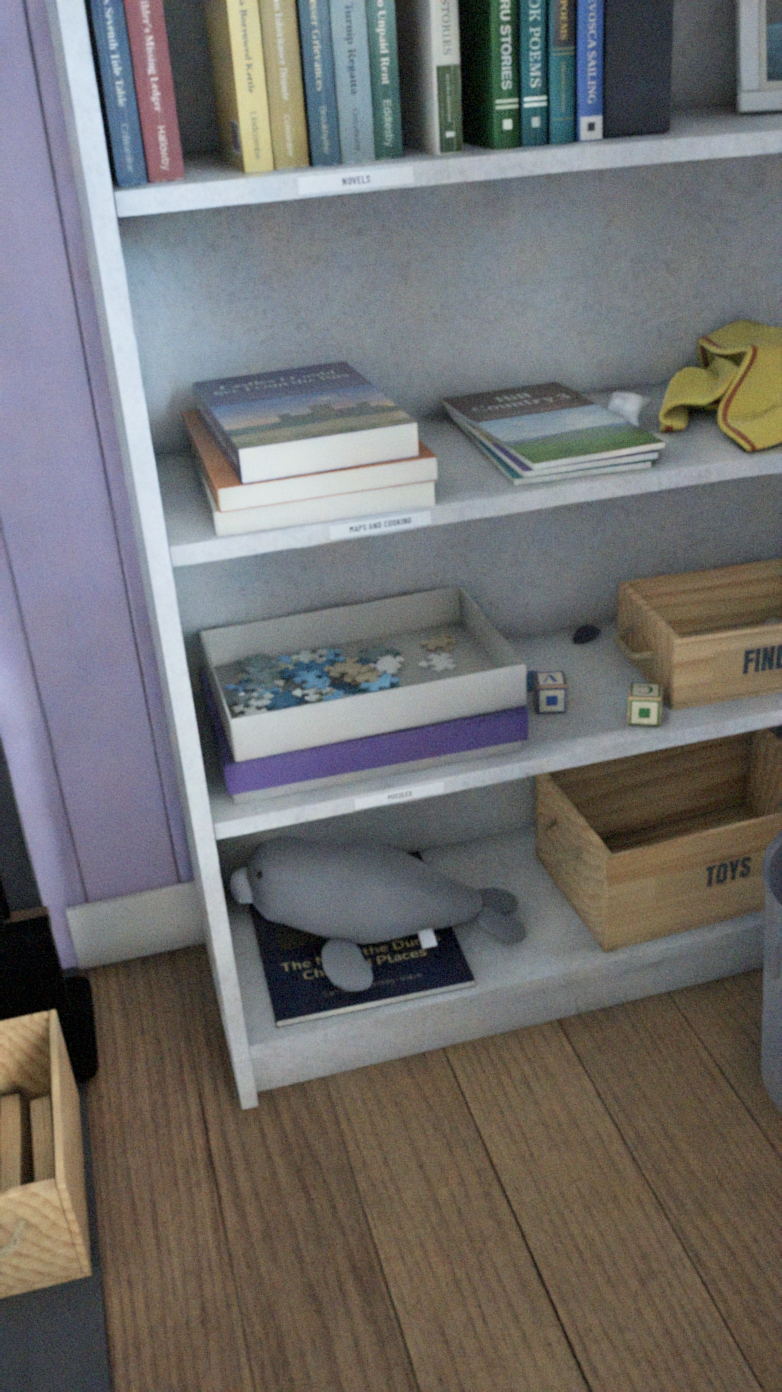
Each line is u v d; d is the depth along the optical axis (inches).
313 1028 52.07
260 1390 41.89
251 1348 43.28
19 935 52.05
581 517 56.24
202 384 47.68
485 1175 49.18
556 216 49.65
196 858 49.15
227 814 46.72
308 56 36.15
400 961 54.86
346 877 53.36
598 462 44.18
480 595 56.73
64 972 61.05
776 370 46.90
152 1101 53.67
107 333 39.44
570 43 37.94
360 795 47.34
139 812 58.47
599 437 45.46
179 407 49.26
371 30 36.55
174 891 60.63
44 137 44.50
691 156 39.35
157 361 48.21
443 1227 47.20
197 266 46.98
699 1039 54.97
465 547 55.41
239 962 55.99
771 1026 49.72
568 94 38.64
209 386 47.35
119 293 36.57
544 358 52.30
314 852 54.00
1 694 53.98
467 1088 53.22
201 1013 58.25
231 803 47.35
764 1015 50.64
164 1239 47.47
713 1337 42.53
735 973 58.21
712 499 57.60
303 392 45.75
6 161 44.53
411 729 47.52
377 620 53.95
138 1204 48.97
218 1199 49.14
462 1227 47.14
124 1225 48.14
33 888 57.44
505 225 49.29
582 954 55.04
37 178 45.06
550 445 44.99
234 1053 51.33
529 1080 53.40
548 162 38.29
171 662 42.50
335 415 42.90
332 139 37.39
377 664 51.43
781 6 43.88
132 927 60.95
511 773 48.72
